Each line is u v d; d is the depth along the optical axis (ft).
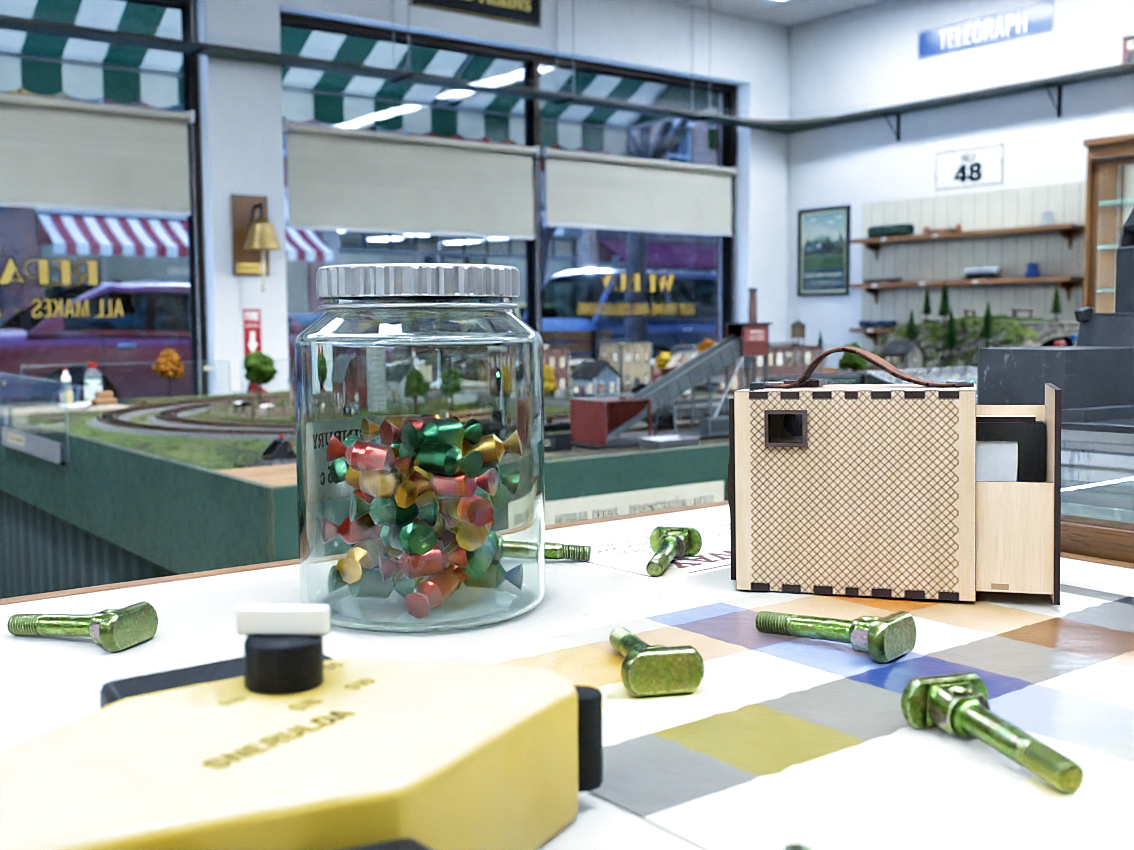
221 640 1.778
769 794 1.178
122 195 19.524
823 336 27.944
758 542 2.057
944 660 1.637
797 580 2.039
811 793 1.180
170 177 19.982
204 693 1.079
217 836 0.817
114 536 8.234
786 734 1.349
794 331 13.347
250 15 20.292
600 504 7.342
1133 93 21.808
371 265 1.789
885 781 1.209
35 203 18.699
